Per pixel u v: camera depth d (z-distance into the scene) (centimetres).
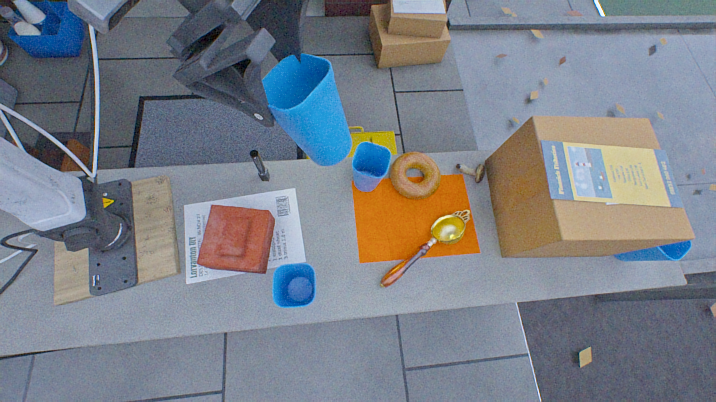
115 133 128.1
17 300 52.1
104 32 23.8
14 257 54.3
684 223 46.9
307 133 28.1
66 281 52.0
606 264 61.7
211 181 61.5
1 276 53.2
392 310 55.9
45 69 135.7
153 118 130.4
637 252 56.9
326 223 60.4
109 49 141.5
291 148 130.4
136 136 127.2
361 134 107.7
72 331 51.2
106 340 51.1
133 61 140.3
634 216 46.7
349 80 145.5
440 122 141.4
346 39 153.5
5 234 55.5
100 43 142.2
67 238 42.3
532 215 51.3
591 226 45.6
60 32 129.2
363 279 57.4
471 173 64.5
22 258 54.3
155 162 124.0
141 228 55.8
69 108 130.3
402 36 138.4
